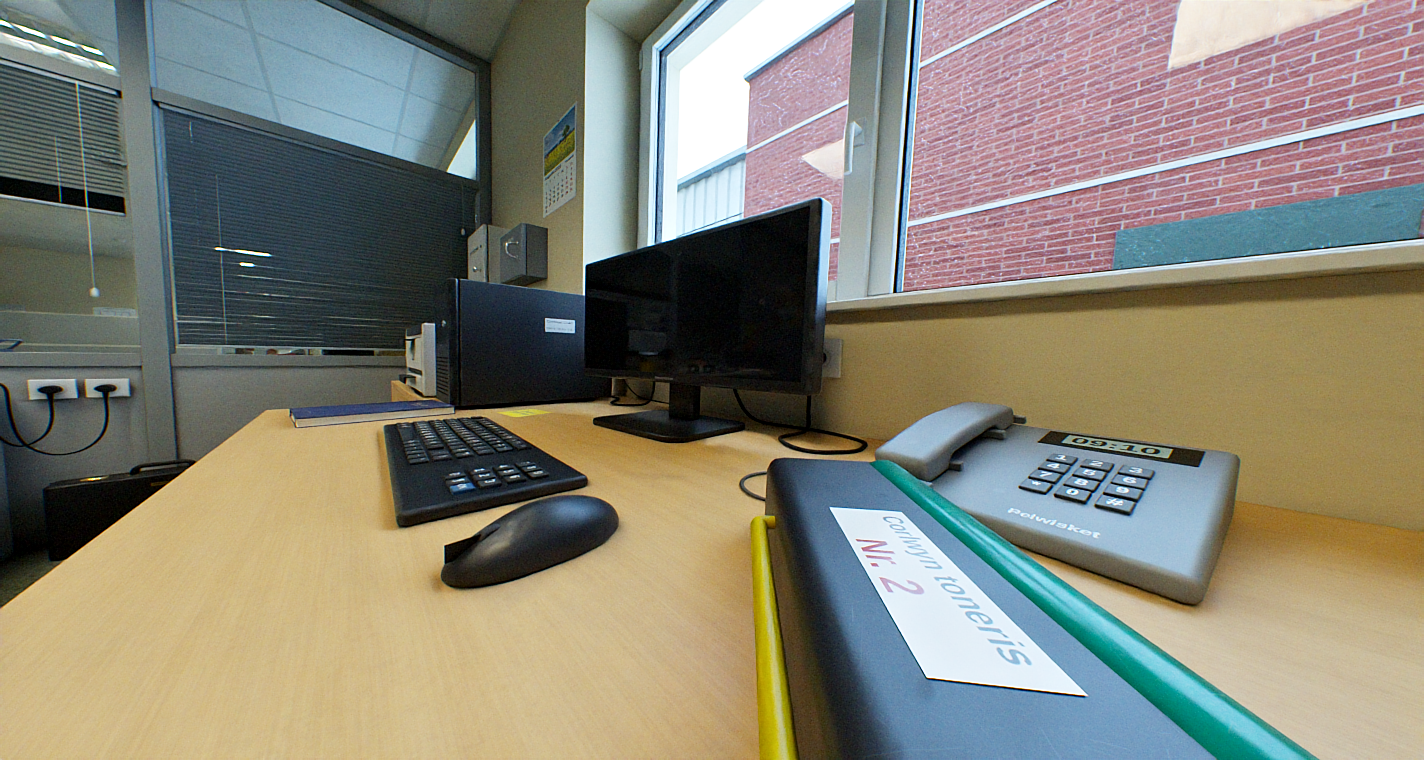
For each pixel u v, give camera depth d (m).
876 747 0.066
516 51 1.716
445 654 0.149
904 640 0.090
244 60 2.022
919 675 0.080
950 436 0.327
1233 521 0.291
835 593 0.108
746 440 0.542
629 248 1.405
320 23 1.783
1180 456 0.288
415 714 0.124
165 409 1.395
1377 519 0.299
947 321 0.510
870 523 0.152
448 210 1.944
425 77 2.121
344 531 0.248
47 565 1.150
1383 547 0.254
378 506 0.288
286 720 0.121
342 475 0.358
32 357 1.217
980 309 0.483
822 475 0.215
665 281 0.616
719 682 0.138
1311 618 0.180
